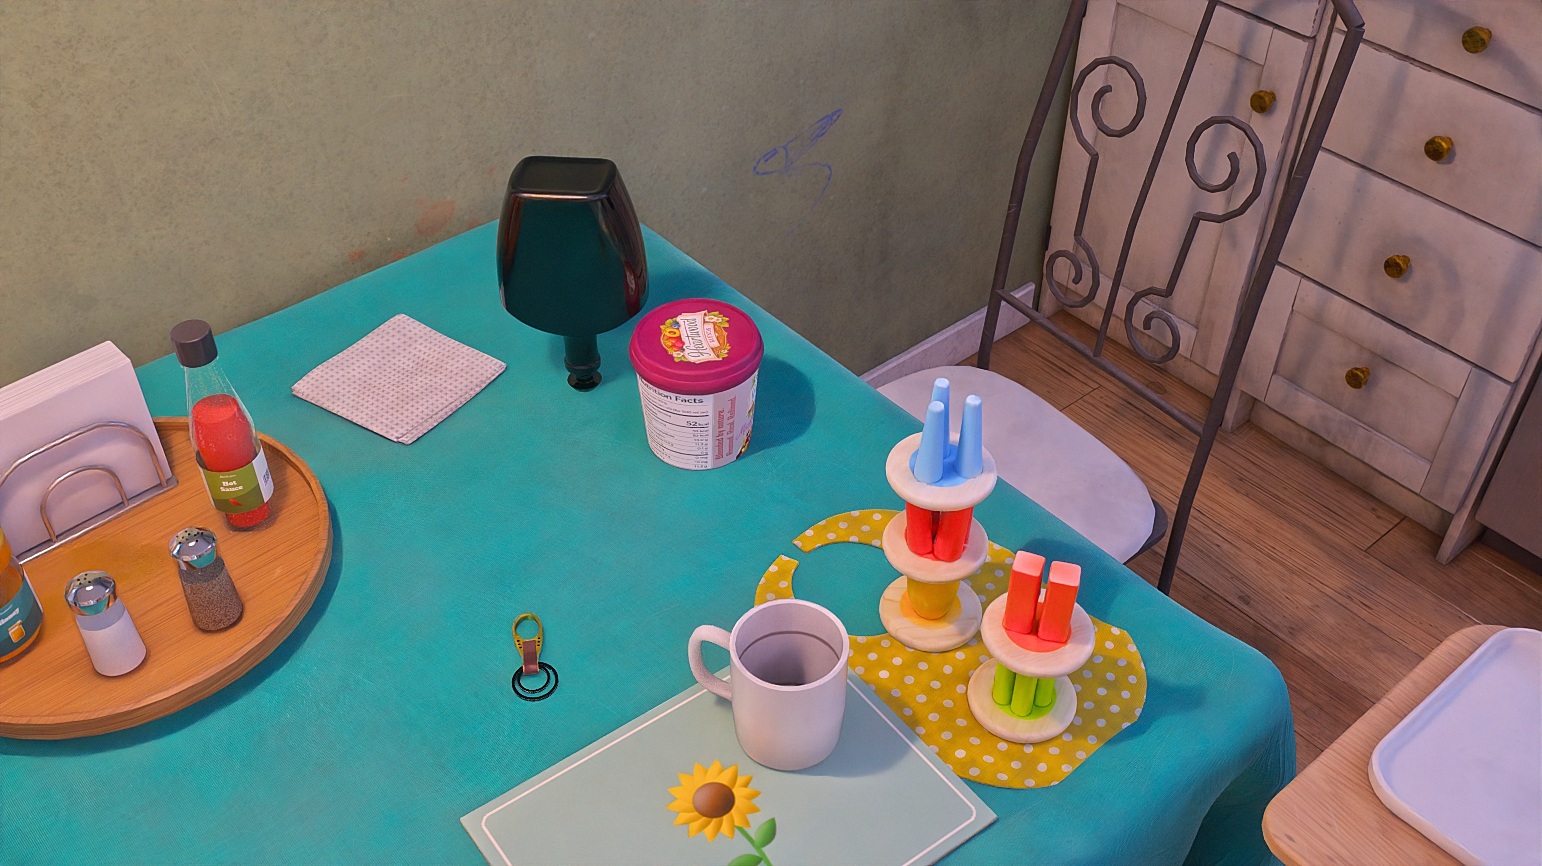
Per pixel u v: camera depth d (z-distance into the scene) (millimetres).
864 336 2384
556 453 1294
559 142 1750
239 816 1012
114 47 1344
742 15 1839
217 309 1559
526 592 1170
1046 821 1006
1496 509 2112
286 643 1128
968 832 999
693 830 1000
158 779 1034
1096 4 2259
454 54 1589
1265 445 2441
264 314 1601
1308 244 2150
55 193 1378
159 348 1537
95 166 1390
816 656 1057
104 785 1030
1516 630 1071
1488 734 1016
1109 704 1087
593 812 1011
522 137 1709
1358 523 2305
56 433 1122
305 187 1553
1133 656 1121
